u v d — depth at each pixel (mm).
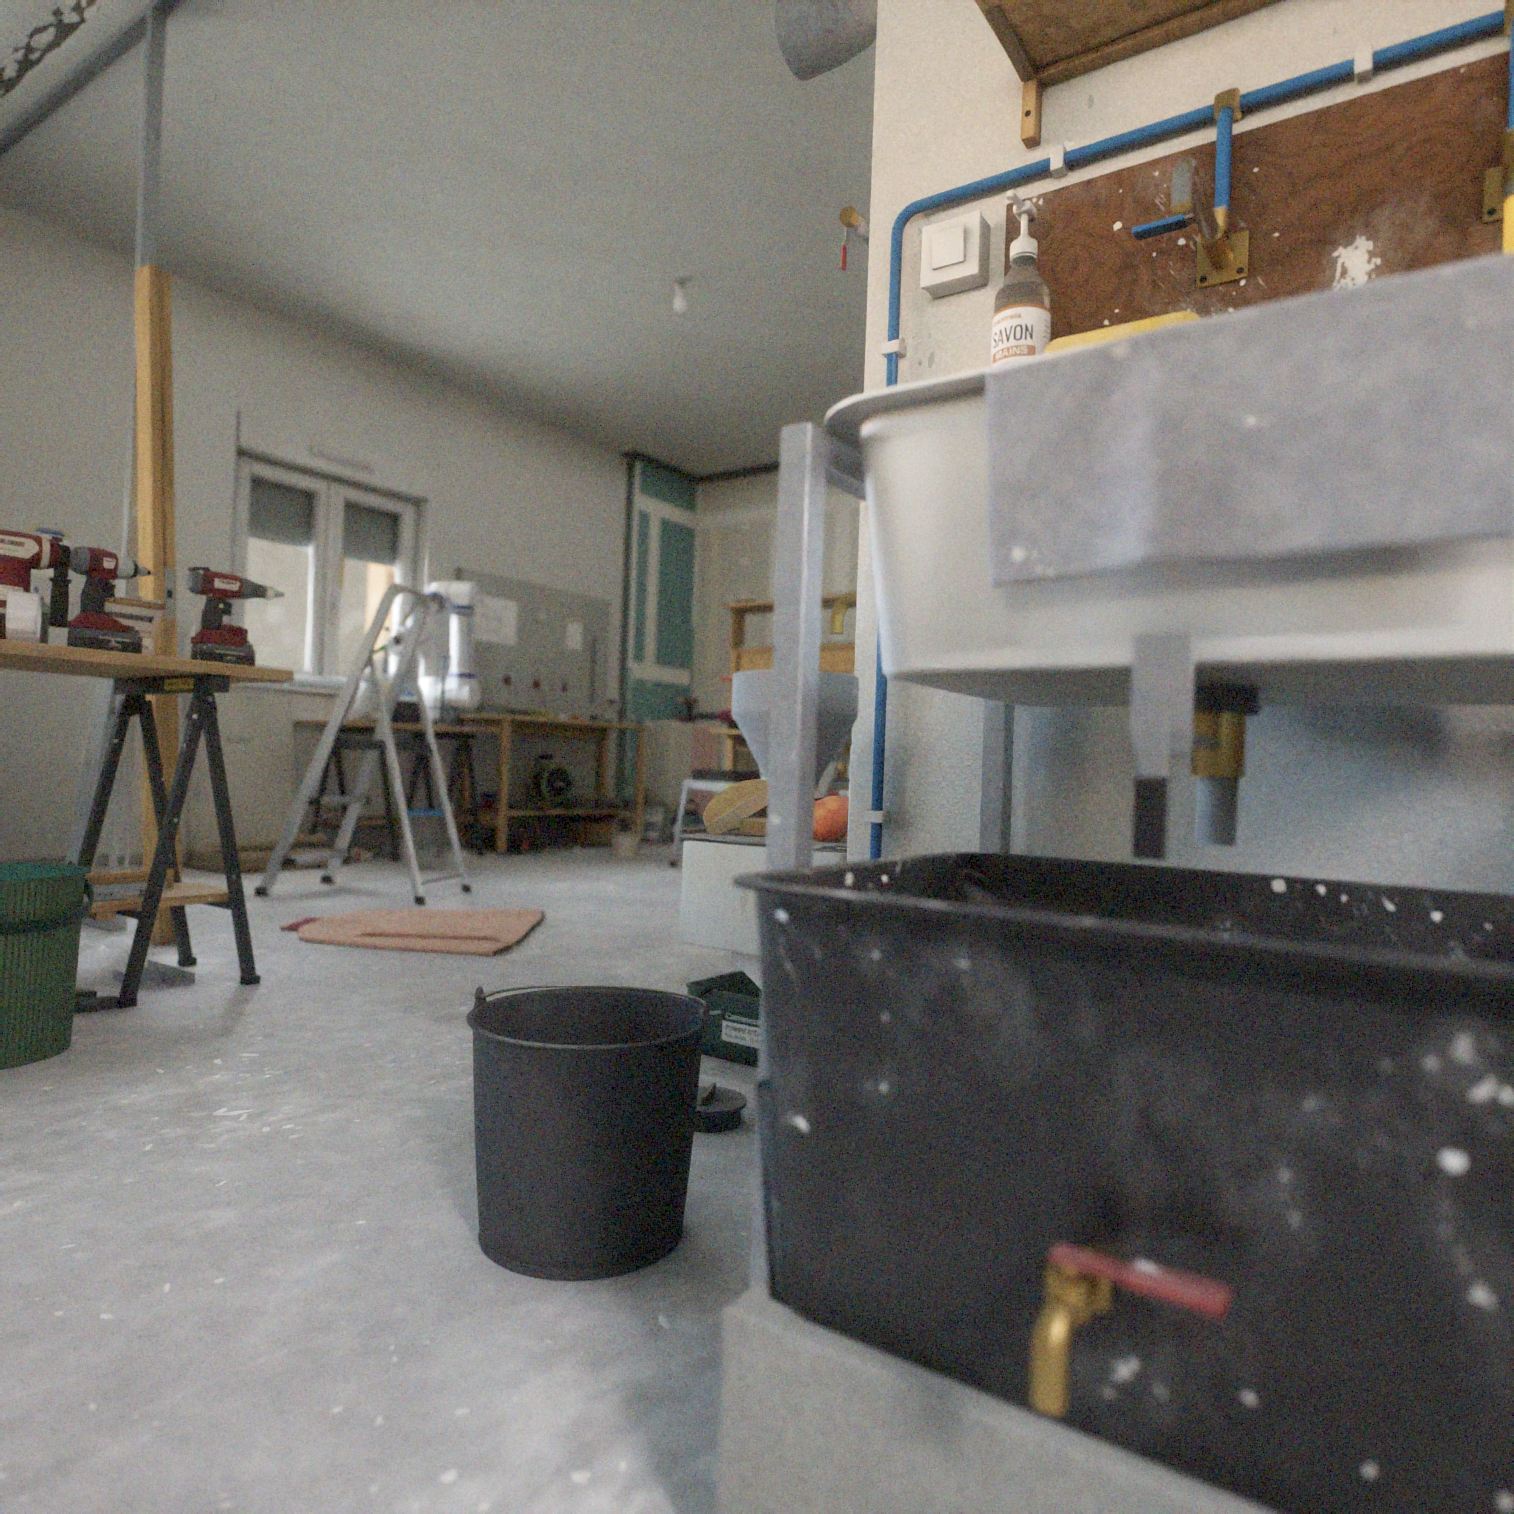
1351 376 602
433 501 6262
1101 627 730
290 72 3470
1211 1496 532
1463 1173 466
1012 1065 590
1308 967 499
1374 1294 488
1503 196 893
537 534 6971
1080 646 740
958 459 785
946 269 1279
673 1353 984
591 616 7329
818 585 846
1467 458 568
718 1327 1033
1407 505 583
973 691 966
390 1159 1433
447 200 4230
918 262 1347
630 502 7738
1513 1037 453
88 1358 942
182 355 5022
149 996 2321
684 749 7807
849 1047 654
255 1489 783
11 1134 1474
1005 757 1205
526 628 6822
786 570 839
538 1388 921
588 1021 1373
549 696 7008
